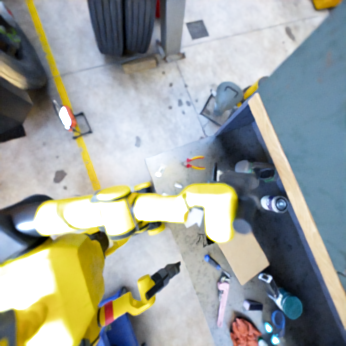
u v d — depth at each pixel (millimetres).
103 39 1216
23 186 1420
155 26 1793
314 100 294
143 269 1486
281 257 792
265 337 736
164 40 1600
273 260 784
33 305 280
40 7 1627
